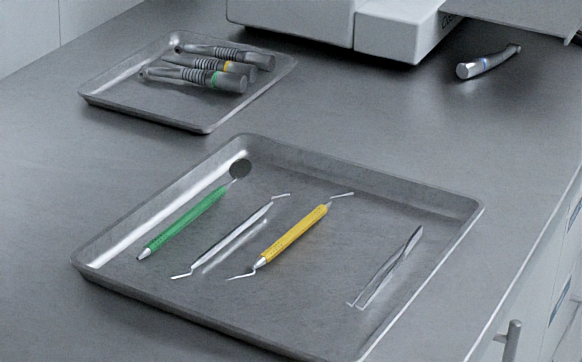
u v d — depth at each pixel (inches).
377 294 35.57
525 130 45.73
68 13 55.02
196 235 39.04
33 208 40.89
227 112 46.30
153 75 50.56
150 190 41.97
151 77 50.91
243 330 32.92
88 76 51.21
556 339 60.35
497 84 49.85
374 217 39.83
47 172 43.29
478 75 50.76
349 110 47.73
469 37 54.85
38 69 51.97
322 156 42.51
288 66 50.35
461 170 42.83
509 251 37.58
